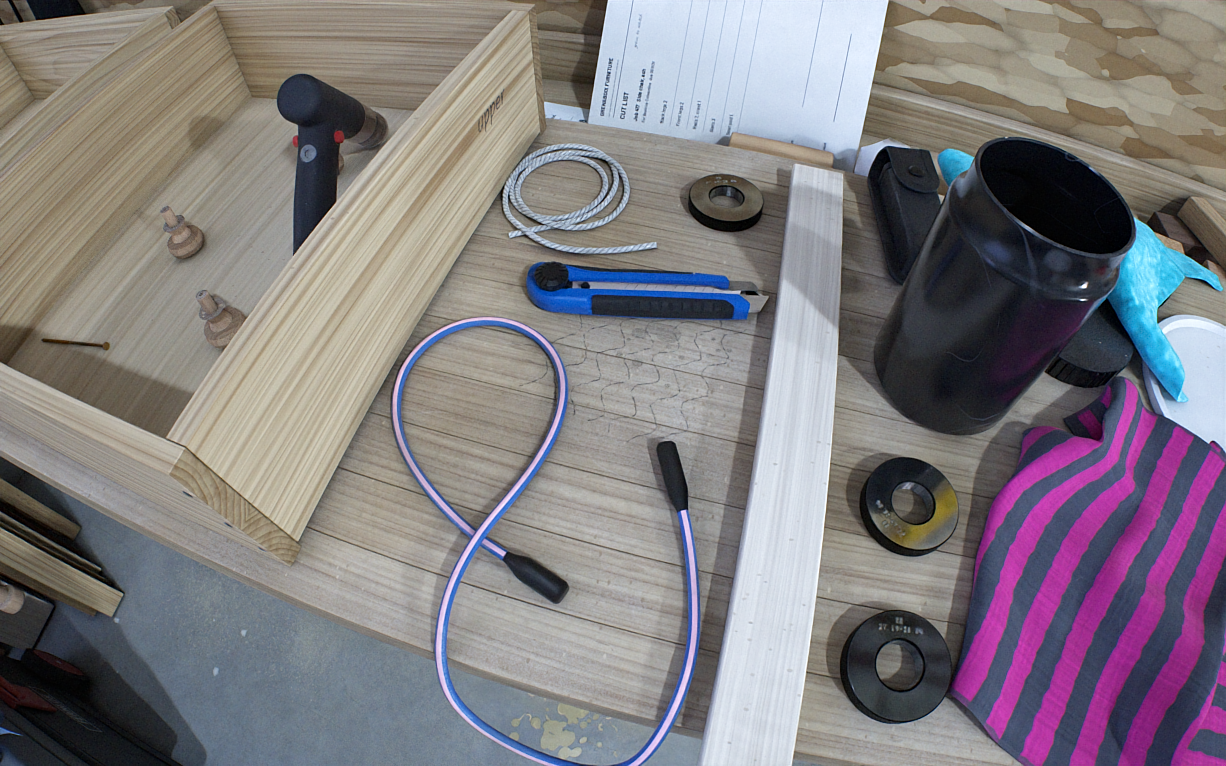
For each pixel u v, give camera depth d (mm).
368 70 563
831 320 435
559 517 371
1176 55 510
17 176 386
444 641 318
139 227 504
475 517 370
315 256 313
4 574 1011
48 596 1105
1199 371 433
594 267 464
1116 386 399
